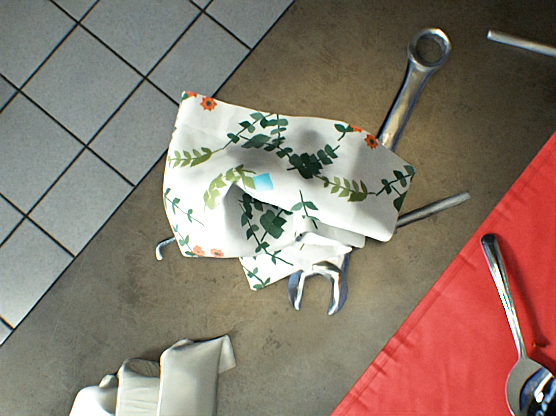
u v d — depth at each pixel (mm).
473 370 737
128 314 739
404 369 736
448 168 758
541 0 777
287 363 736
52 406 730
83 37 1692
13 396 730
